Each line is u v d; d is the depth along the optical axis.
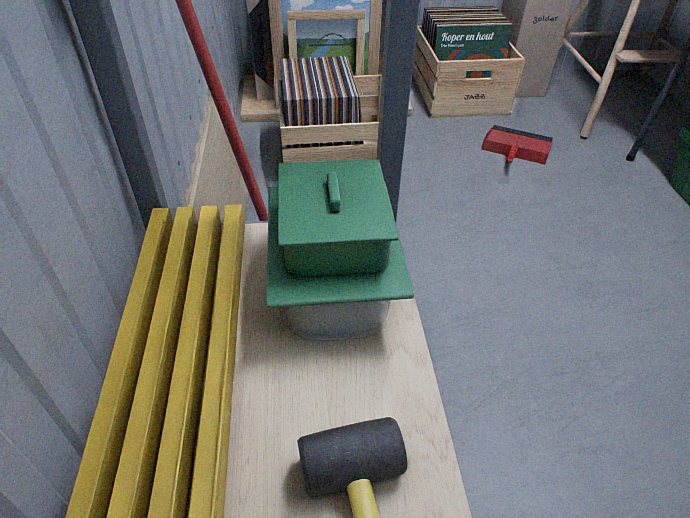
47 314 0.516
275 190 0.721
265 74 2.137
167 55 1.063
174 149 1.080
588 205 1.761
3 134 0.446
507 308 1.417
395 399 0.589
